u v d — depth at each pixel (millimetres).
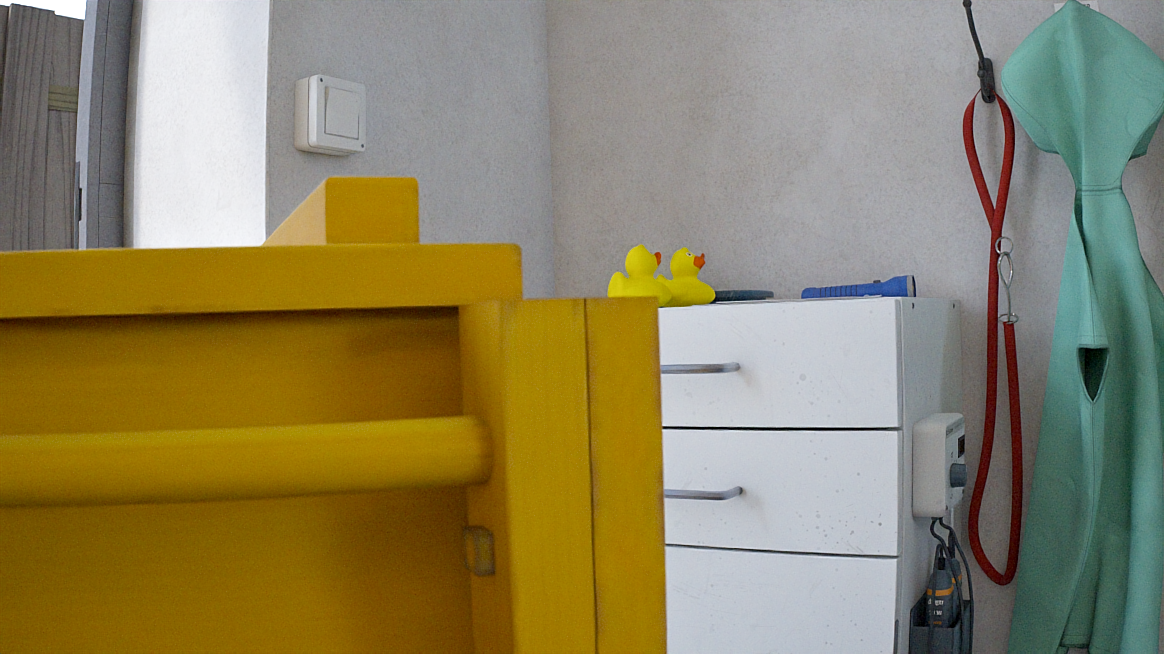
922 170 1296
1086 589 1077
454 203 1395
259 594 348
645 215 1518
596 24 1560
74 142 2574
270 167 1108
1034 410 1216
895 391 962
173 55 1208
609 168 1550
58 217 2529
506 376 305
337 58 1202
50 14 2463
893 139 1316
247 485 286
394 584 369
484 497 325
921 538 1046
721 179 1453
